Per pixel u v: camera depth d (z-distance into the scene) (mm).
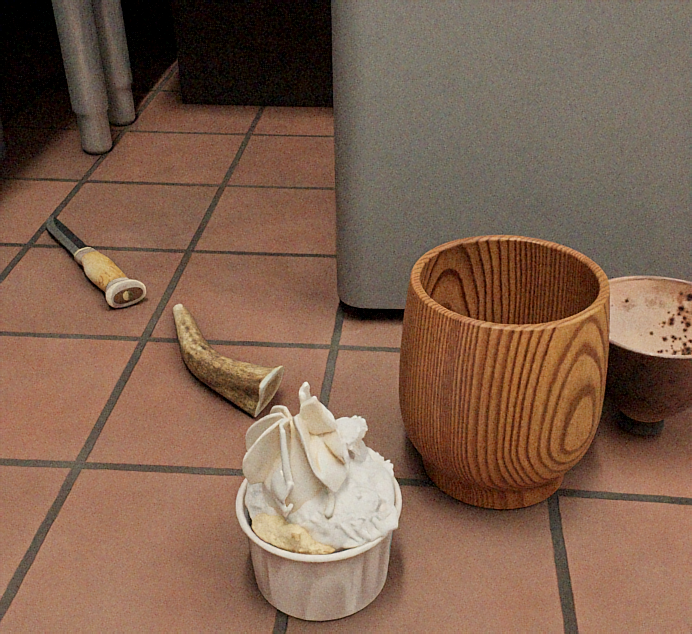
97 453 633
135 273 845
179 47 1195
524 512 577
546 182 686
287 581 494
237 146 1105
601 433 640
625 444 630
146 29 1543
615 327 650
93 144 1077
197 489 600
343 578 491
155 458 627
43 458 630
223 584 533
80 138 1133
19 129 1159
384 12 633
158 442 641
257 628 507
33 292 819
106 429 654
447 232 713
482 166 683
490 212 701
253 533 490
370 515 483
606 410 662
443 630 503
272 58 1189
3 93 1274
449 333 514
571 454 549
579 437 545
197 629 507
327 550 480
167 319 777
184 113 1204
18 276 844
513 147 674
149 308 793
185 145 1110
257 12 1162
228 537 563
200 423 657
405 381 562
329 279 829
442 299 602
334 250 876
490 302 616
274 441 478
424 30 637
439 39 639
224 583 533
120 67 1127
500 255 595
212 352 692
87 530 572
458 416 531
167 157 1079
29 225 932
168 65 1378
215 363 678
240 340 747
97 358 730
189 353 699
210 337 752
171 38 1498
